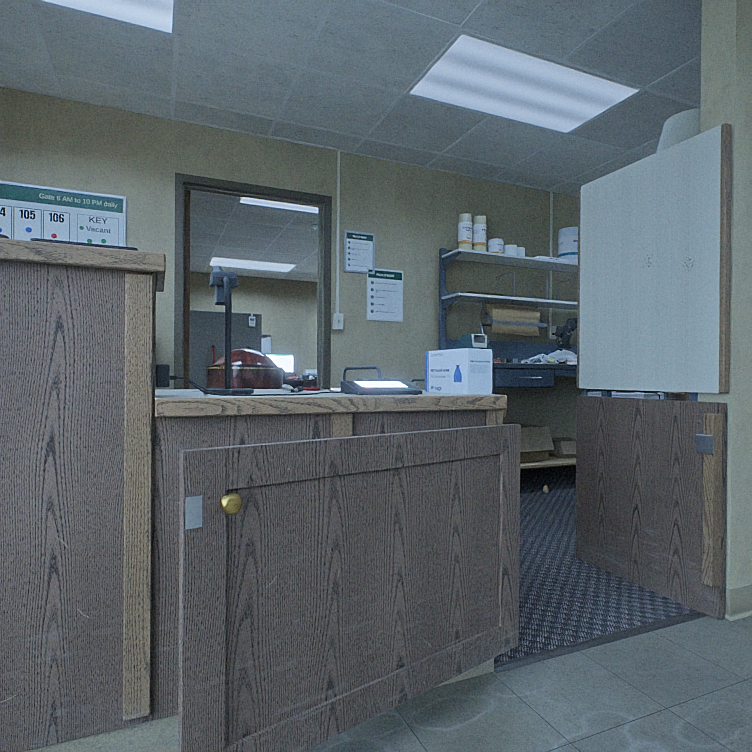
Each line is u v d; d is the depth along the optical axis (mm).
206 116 3260
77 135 3085
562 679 1377
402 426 1272
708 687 1347
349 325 3785
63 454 985
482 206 4242
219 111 3197
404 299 3963
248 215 5276
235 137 3451
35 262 947
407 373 3978
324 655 975
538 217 4474
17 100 2964
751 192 1764
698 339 1793
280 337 8727
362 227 3820
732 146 1733
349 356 3787
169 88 2944
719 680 1378
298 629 940
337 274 3731
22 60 2691
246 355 2856
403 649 1094
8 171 2949
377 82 2867
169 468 1060
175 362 3303
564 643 1564
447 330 4118
